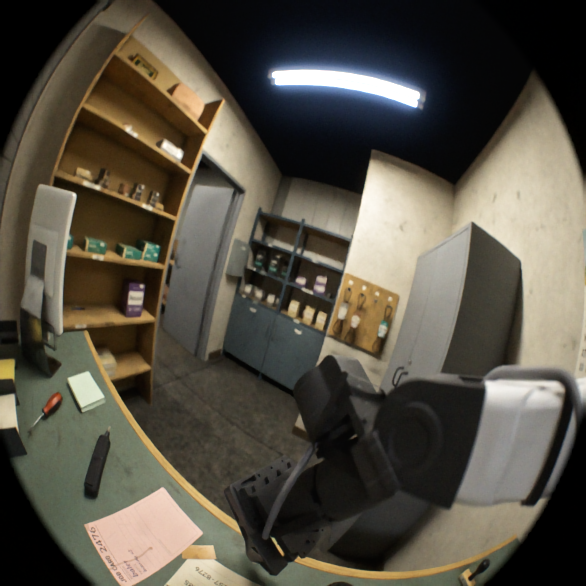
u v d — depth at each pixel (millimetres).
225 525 209
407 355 1041
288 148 2237
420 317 1002
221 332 2754
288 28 672
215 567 127
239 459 1311
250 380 2565
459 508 346
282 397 2463
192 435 1320
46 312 197
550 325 205
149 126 899
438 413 68
